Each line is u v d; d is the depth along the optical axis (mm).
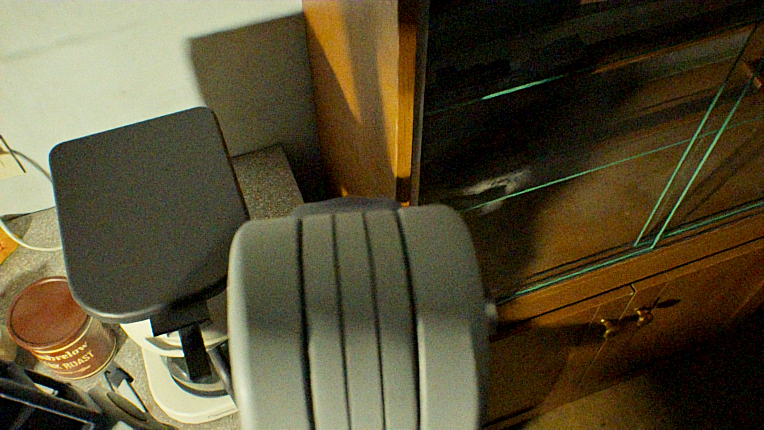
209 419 967
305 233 278
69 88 999
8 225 1152
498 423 1761
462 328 257
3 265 1112
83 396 607
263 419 259
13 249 1124
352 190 1090
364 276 262
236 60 1064
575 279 1225
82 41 946
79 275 721
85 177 786
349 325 256
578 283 1244
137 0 926
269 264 265
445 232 275
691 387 1956
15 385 517
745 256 1390
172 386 966
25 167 1086
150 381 970
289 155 1282
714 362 1995
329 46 919
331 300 258
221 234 747
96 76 998
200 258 732
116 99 1043
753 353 2009
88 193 775
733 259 1378
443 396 262
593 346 1516
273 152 1232
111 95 1034
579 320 1346
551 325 1312
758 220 1309
